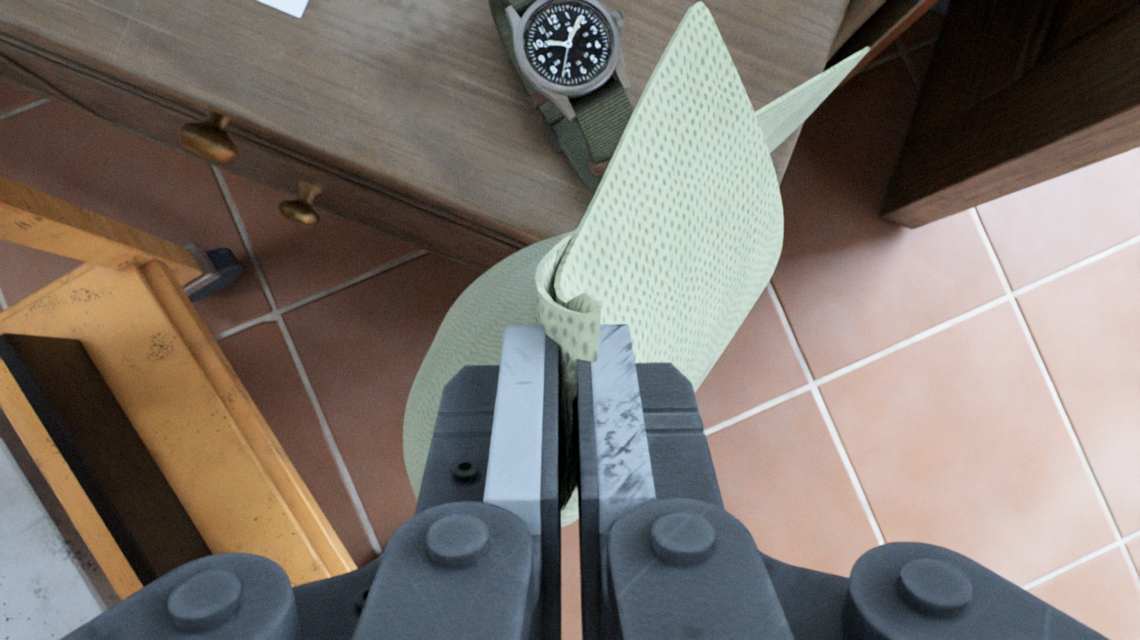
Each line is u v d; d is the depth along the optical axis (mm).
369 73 366
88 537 377
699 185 150
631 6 375
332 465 903
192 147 471
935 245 964
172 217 905
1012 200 973
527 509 77
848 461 944
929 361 956
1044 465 959
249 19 363
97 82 578
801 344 946
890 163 965
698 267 153
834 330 949
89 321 681
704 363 175
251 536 681
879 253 958
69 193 899
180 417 682
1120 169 984
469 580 66
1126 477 964
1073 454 962
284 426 902
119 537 577
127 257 669
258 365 903
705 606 64
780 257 950
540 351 101
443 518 71
